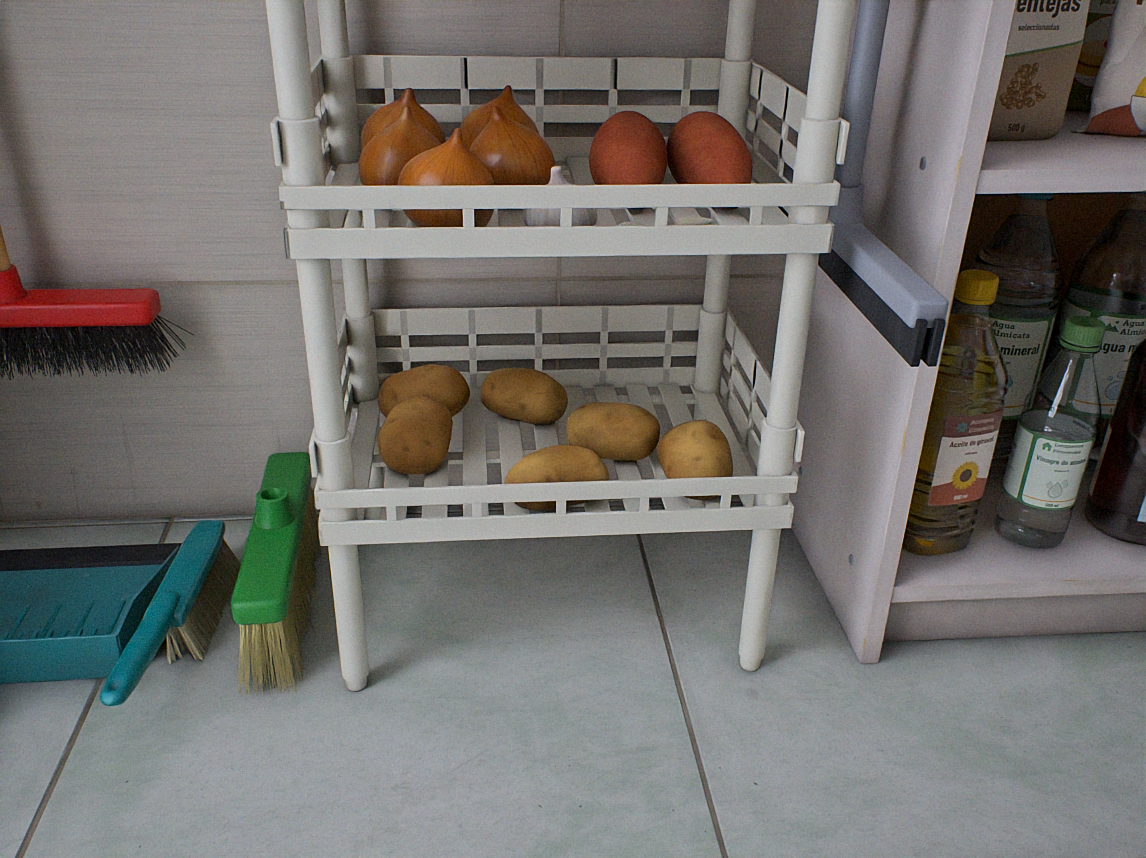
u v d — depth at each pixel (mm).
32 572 1091
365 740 897
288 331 1102
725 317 1088
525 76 976
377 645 1006
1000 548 1018
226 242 1051
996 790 865
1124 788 871
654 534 1184
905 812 842
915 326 711
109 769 865
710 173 841
